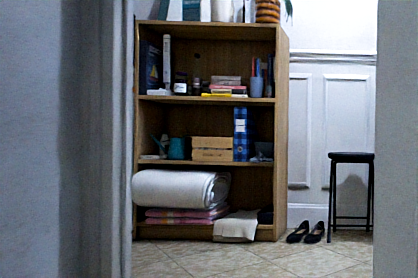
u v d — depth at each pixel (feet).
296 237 6.465
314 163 7.522
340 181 7.516
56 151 2.923
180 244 6.166
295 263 5.364
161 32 6.859
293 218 7.482
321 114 7.509
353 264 5.380
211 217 6.396
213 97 6.376
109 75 3.227
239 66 7.279
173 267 5.082
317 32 7.483
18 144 2.596
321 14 7.479
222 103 6.911
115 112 3.261
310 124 7.492
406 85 3.036
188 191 6.051
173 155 6.434
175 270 4.970
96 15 3.195
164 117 7.241
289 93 7.476
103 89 3.228
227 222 6.327
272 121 7.304
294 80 7.474
